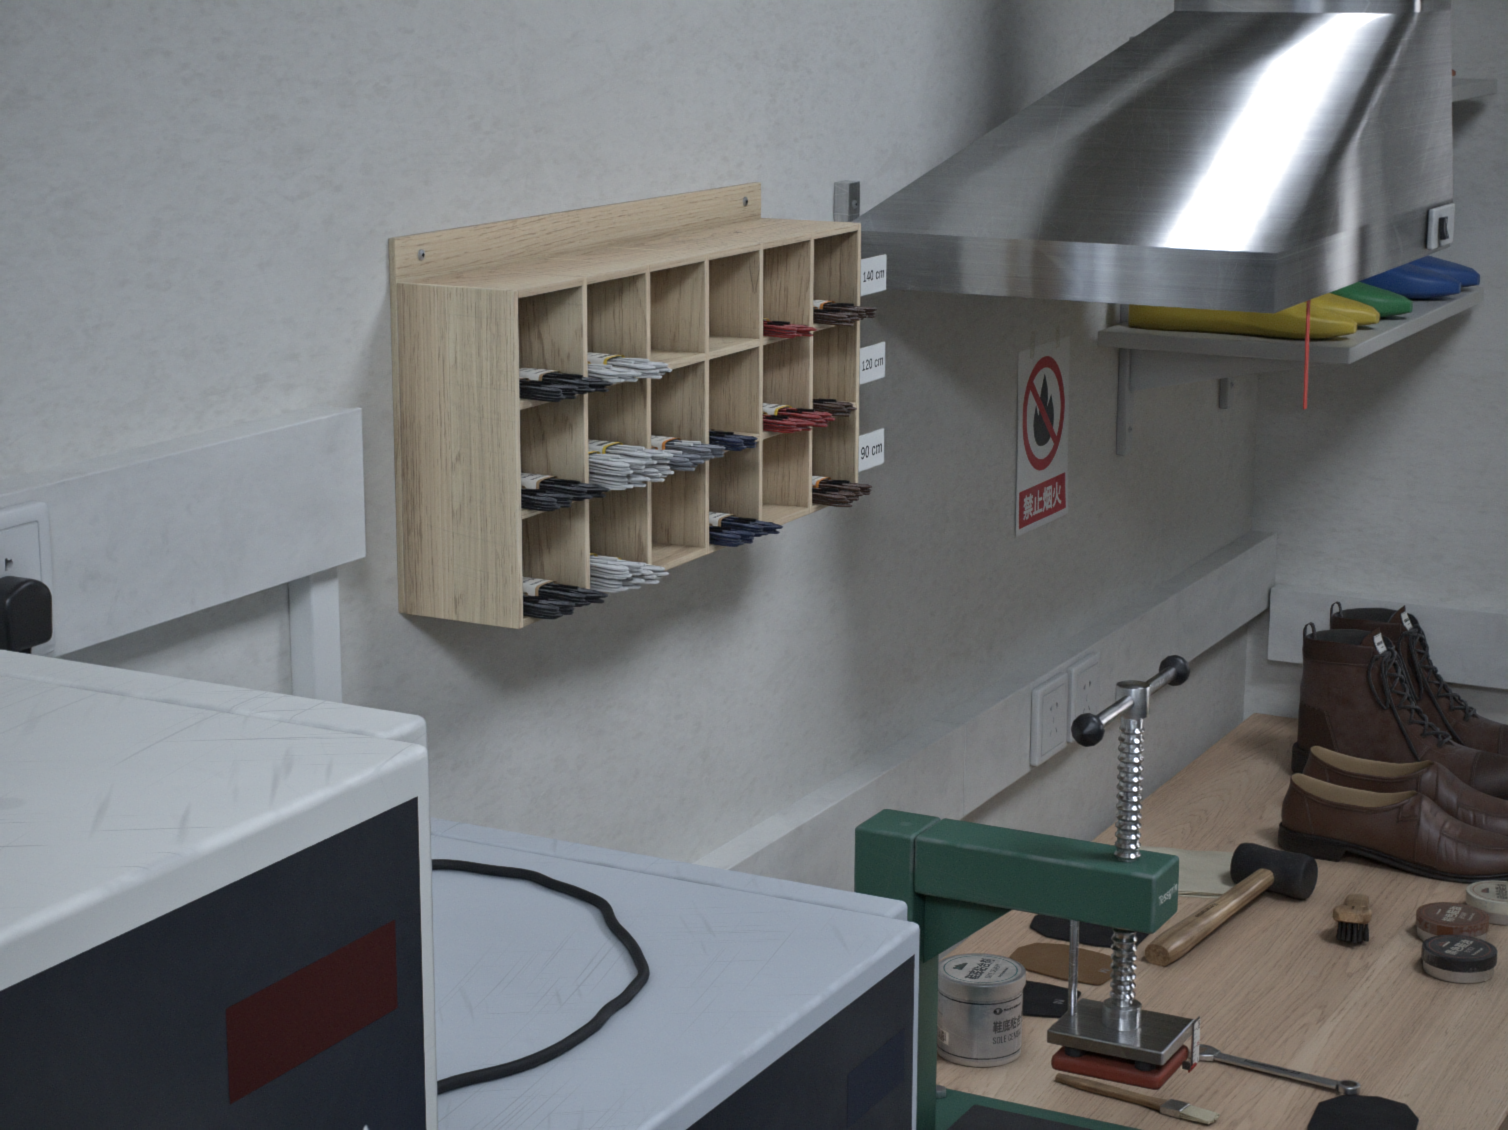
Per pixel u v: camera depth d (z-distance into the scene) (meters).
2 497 1.471
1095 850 2.190
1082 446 3.050
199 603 1.630
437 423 1.834
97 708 0.907
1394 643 3.424
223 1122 0.791
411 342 1.831
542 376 1.861
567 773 2.111
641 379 1.957
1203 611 3.393
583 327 1.869
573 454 1.892
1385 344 3.013
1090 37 2.938
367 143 1.792
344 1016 0.840
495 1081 1.246
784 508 2.210
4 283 1.506
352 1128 0.850
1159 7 3.122
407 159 1.834
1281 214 2.244
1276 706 3.696
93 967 0.732
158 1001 0.758
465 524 1.840
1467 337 3.477
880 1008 1.415
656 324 2.044
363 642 1.848
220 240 1.668
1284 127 2.300
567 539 1.909
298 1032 0.819
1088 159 2.354
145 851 0.763
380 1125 0.864
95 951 0.732
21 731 0.880
